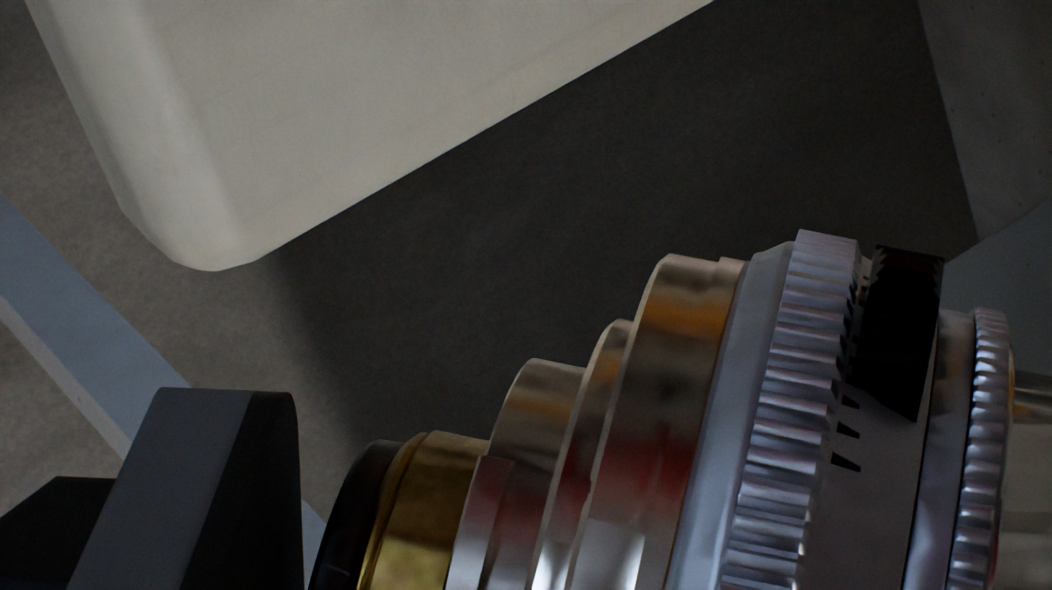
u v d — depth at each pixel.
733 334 0.113
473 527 0.112
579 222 1.353
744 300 0.116
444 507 0.121
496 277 1.338
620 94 1.339
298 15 0.402
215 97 0.399
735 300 0.117
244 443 0.117
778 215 1.423
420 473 0.122
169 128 0.398
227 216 0.408
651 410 0.110
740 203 1.406
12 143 1.169
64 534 0.116
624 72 1.335
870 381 0.109
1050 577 0.108
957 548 0.106
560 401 0.121
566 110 1.324
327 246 1.277
